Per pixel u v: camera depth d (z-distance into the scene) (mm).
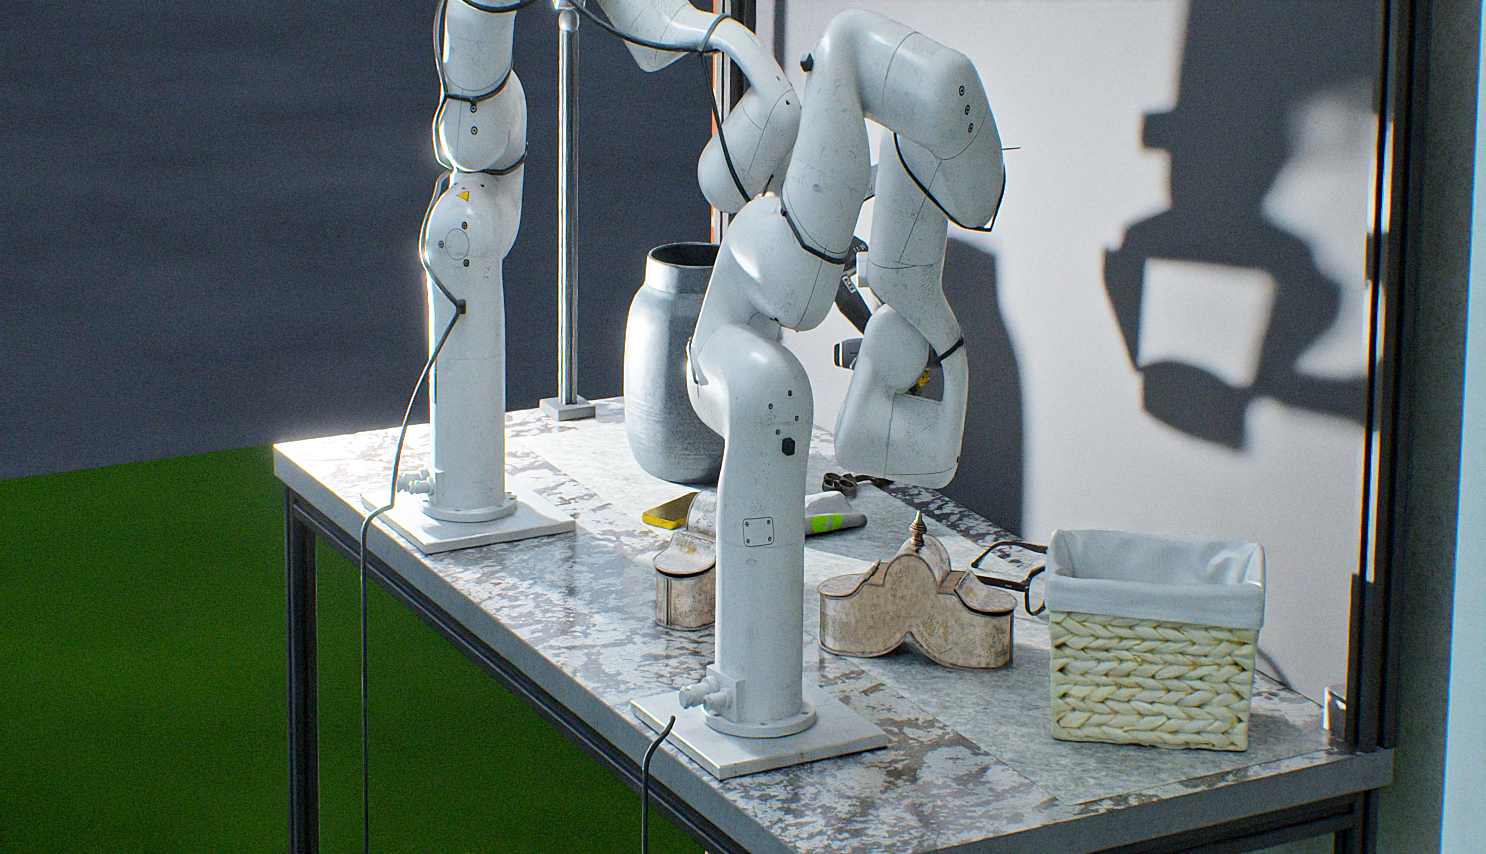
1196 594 3692
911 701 3862
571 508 4479
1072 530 3853
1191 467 4058
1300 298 3850
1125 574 3843
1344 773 3730
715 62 5295
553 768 6282
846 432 3902
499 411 4385
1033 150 4307
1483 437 586
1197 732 3732
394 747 6359
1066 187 4248
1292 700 3886
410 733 6425
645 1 4181
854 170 3665
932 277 3842
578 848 5950
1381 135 3647
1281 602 3922
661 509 4444
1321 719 3833
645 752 3762
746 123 4153
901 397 3916
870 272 3855
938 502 4531
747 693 3721
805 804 3585
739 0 4911
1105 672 3729
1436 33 3770
